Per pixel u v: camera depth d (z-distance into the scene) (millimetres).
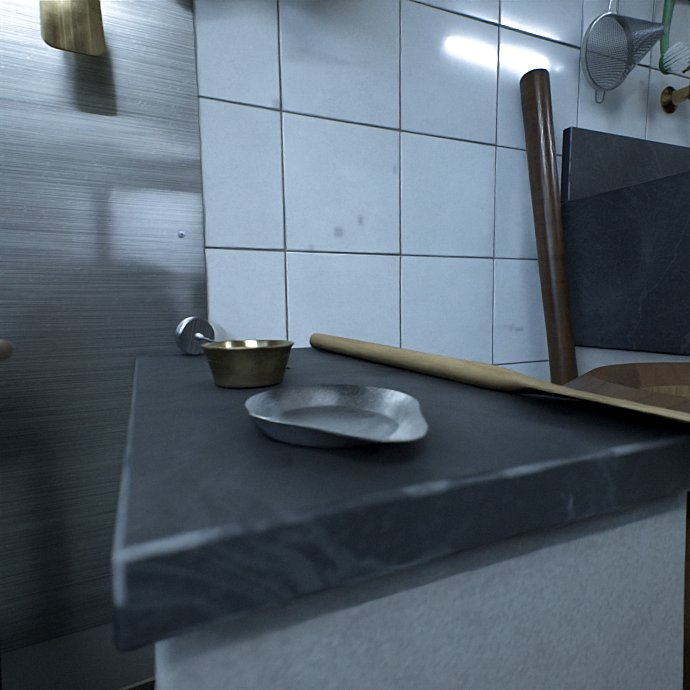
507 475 180
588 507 199
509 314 885
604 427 239
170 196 622
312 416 261
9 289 558
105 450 612
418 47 764
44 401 580
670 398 392
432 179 793
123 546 128
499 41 830
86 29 524
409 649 190
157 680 154
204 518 142
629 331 798
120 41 587
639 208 774
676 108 1025
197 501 154
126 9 588
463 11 794
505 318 882
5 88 544
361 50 723
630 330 796
